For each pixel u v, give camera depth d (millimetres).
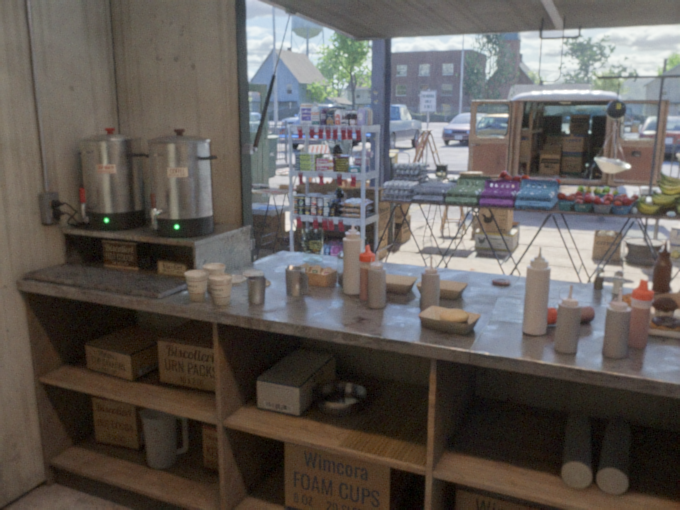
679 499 1765
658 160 9161
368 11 2761
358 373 2611
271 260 2779
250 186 2678
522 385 2329
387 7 2671
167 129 2760
